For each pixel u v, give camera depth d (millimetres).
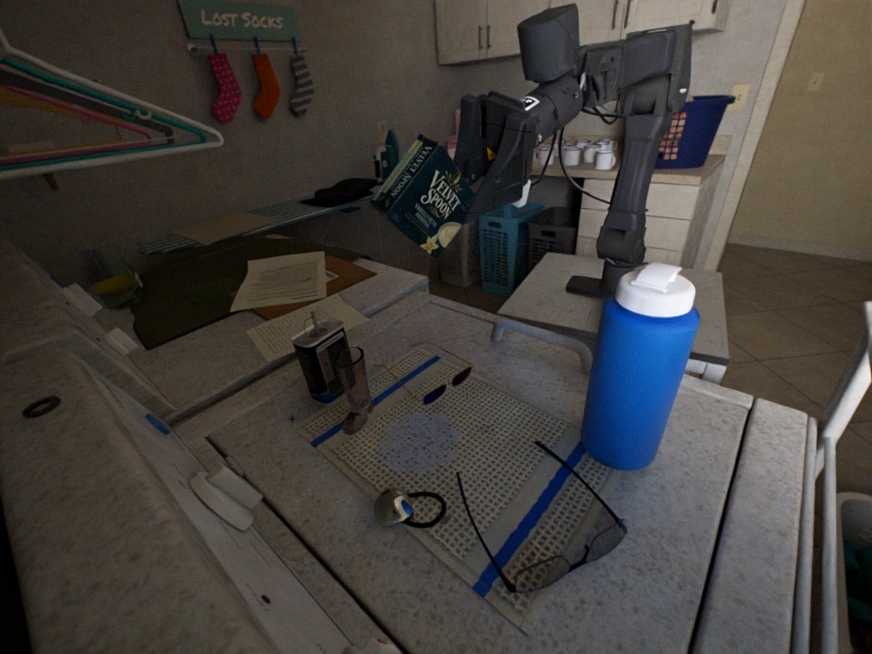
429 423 533
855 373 443
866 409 1682
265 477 480
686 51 598
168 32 1505
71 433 315
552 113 455
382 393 594
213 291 962
